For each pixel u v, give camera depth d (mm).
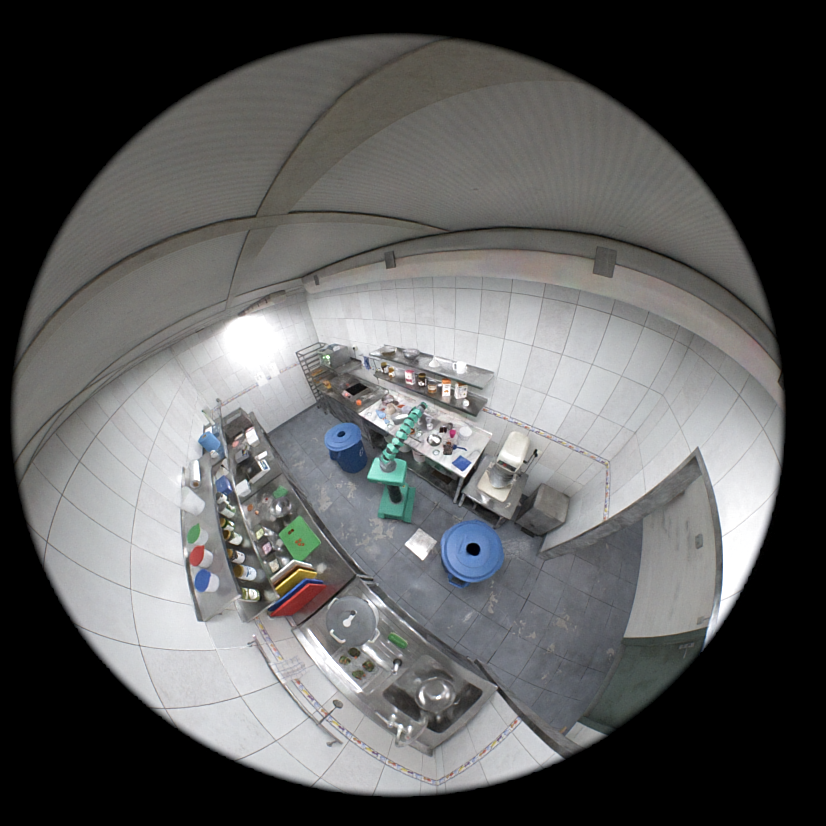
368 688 548
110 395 503
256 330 2950
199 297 220
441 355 2067
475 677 551
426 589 1665
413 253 264
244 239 100
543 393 1475
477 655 1015
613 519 816
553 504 1620
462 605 1471
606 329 853
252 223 77
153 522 514
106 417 433
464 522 1635
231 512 1139
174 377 1750
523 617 1216
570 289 897
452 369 1886
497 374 1720
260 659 414
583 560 1466
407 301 1929
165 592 308
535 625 1105
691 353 398
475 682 520
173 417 1347
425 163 54
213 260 110
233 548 947
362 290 2263
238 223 69
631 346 765
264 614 770
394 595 1641
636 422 925
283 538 1455
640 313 620
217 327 2388
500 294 1273
